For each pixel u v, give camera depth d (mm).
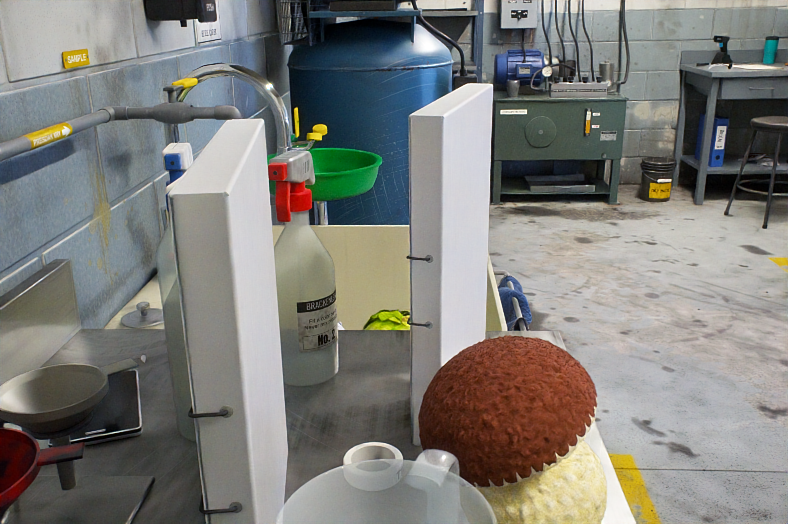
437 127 612
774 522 1955
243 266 422
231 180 398
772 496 2055
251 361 441
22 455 519
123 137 1190
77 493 652
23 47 899
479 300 868
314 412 783
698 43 5129
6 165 861
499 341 572
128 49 1211
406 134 2153
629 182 5474
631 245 4137
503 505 549
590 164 5442
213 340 399
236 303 393
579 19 5110
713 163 4960
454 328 731
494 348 559
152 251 1313
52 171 965
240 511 436
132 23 1237
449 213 662
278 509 582
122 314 1140
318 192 1617
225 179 400
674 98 5259
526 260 3925
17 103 884
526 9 4990
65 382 644
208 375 405
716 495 2061
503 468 507
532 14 4999
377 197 2193
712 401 2536
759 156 5067
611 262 3876
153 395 822
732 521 1960
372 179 1692
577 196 5177
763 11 5045
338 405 796
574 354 2881
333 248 1588
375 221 2217
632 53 5170
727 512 1993
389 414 777
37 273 910
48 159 955
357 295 1615
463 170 708
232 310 394
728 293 3450
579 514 543
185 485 668
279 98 1214
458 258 721
